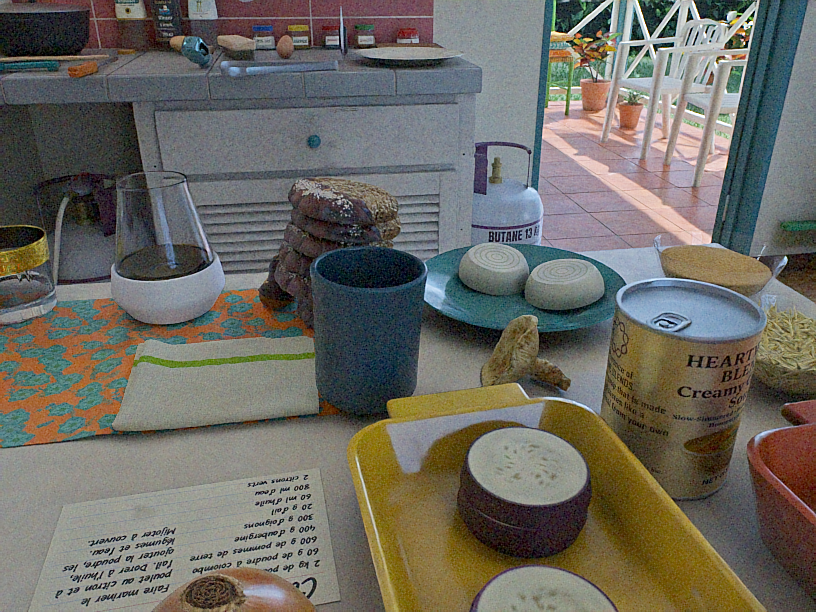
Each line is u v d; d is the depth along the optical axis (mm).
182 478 432
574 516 355
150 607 344
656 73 4173
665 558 343
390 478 411
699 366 374
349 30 2076
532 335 507
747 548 380
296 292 576
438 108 1667
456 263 706
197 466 442
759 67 2499
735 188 2666
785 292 683
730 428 400
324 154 1667
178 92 1522
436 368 551
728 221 2724
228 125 1601
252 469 439
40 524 396
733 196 2699
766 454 381
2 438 467
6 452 455
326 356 465
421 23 2103
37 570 366
